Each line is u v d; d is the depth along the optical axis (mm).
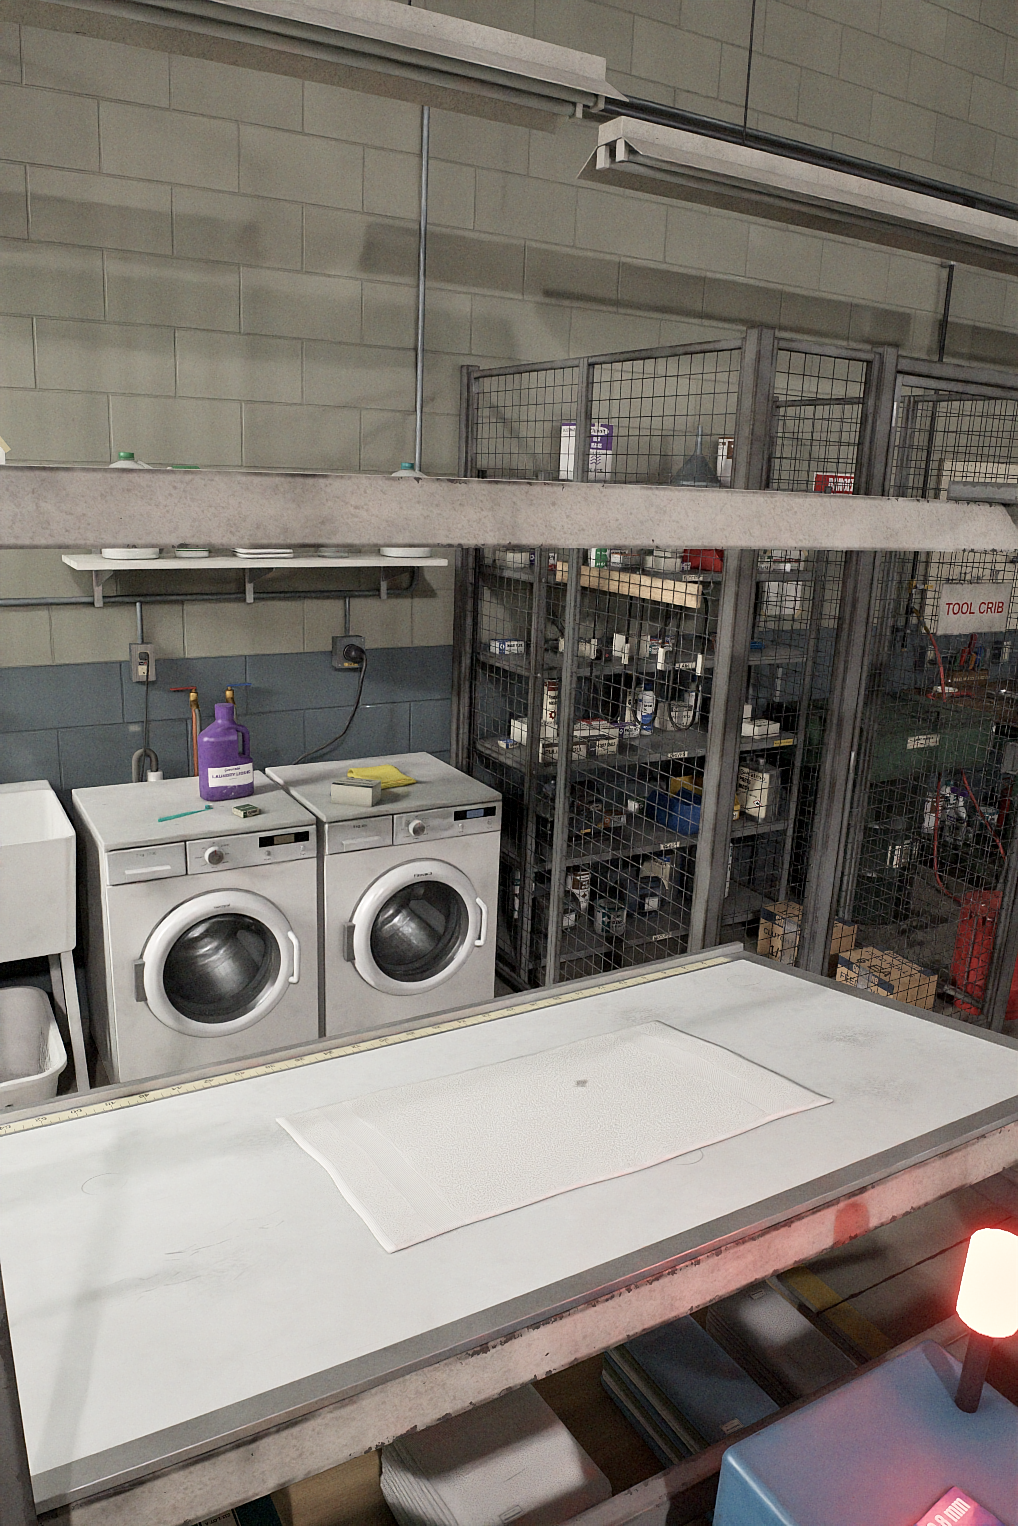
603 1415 1885
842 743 2922
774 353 2490
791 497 1350
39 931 2867
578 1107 1534
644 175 2905
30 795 3212
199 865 2970
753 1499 939
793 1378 1864
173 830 2950
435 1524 1531
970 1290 982
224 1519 1487
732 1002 1951
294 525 1029
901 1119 1448
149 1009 3008
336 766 3650
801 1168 1331
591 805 4050
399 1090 1619
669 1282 1152
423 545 1096
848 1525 901
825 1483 942
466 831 3385
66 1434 913
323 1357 1010
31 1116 1580
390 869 3295
